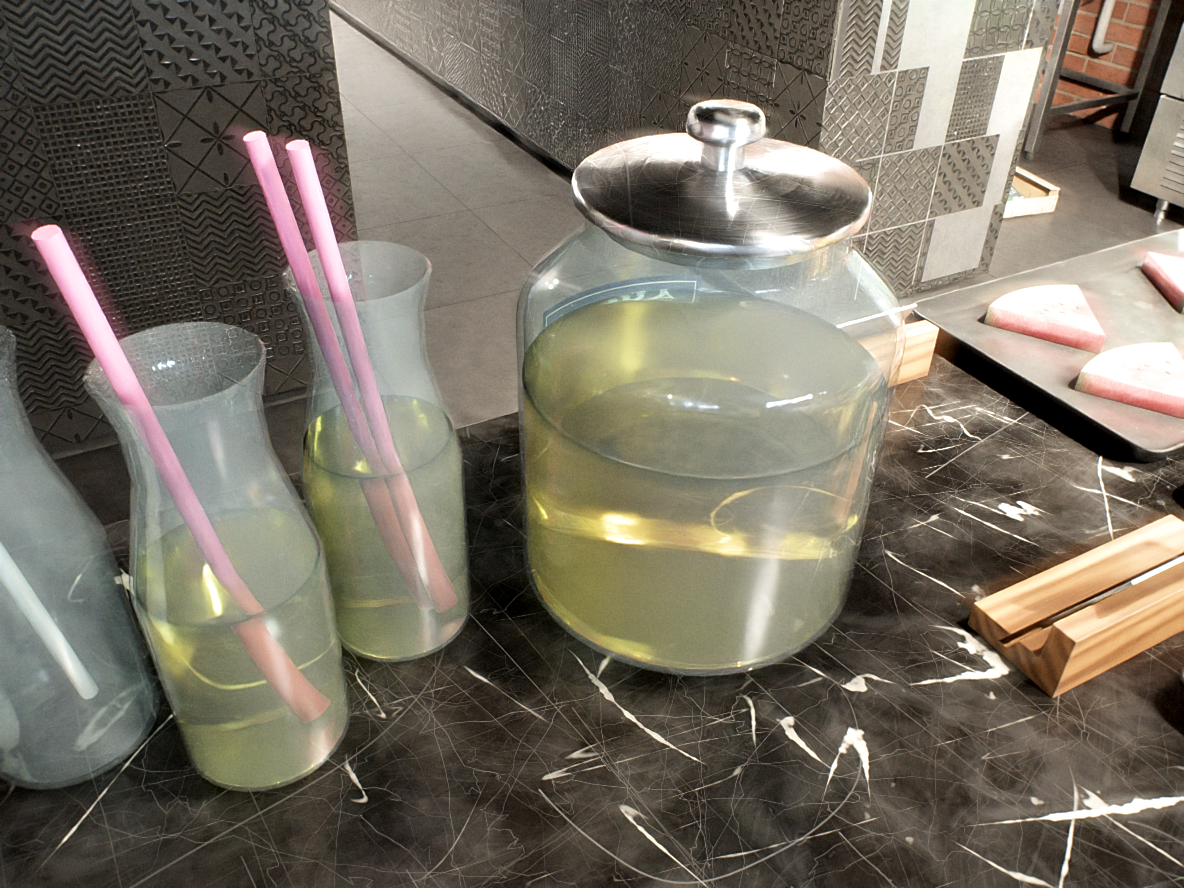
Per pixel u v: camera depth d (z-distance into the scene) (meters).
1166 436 0.708
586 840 0.447
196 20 1.814
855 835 0.451
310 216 0.389
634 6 2.821
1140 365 0.754
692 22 2.599
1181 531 0.603
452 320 2.706
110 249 1.948
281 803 0.459
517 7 3.475
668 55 2.736
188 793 0.463
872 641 0.548
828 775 0.477
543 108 3.504
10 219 1.837
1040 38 2.455
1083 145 3.973
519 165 3.681
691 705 0.510
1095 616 0.508
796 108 2.329
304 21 1.902
